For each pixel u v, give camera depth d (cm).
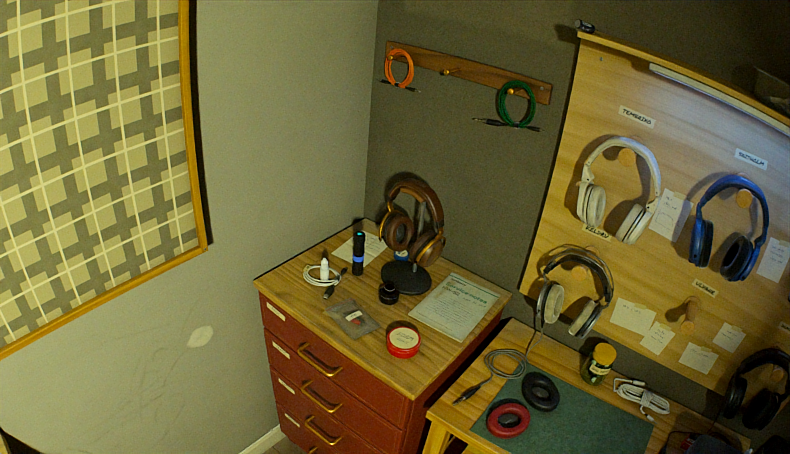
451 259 129.4
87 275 71.0
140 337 93.2
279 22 90.8
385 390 96.3
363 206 144.3
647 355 94.5
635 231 77.5
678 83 70.0
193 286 101.7
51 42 49.4
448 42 103.5
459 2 97.0
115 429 93.8
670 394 95.8
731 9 57.8
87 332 80.3
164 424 108.4
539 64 91.3
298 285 114.8
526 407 95.0
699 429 85.0
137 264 80.2
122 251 76.1
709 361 82.7
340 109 118.1
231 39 83.5
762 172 63.2
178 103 74.6
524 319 120.2
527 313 118.8
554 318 101.0
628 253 90.4
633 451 82.3
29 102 50.5
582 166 90.9
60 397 77.4
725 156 68.2
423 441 118.7
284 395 135.5
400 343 97.0
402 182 106.7
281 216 117.1
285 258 124.8
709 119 68.1
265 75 94.5
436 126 115.6
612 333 99.6
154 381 100.9
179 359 105.8
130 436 98.9
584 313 94.0
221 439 132.0
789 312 65.0
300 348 107.9
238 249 109.3
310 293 112.7
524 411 91.6
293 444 158.8
